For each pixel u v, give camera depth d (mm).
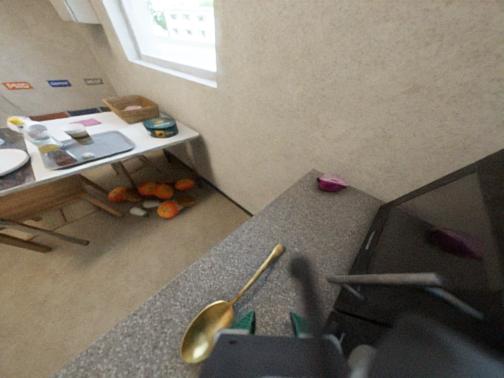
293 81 438
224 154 973
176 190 1481
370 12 279
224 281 274
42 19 1238
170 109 1109
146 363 199
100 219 1198
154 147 833
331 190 439
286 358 104
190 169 1691
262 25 406
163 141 884
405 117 331
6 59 1252
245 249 319
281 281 280
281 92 481
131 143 821
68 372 190
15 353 687
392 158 390
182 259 1027
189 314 238
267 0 368
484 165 235
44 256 980
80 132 734
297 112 485
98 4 901
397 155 380
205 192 1489
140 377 191
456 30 236
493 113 258
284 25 375
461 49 243
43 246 972
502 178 193
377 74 320
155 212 1281
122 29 963
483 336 106
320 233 359
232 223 1257
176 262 1011
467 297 128
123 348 207
